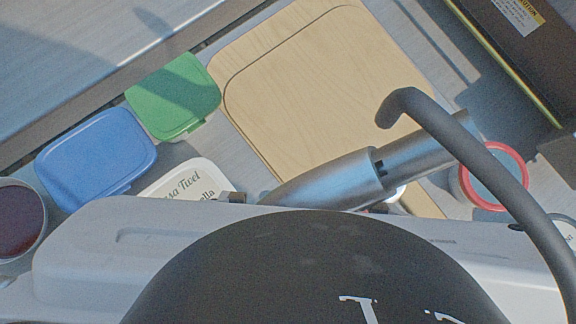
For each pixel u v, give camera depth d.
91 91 0.202
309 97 0.658
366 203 0.205
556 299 0.119
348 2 0.707
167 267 0.091
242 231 0.087
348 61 0.678
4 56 0.196
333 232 0.080
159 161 0.621
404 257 0.075
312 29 0.684
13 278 0.141
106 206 0.177
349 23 0.693
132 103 0.554
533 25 0.662
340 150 0.645
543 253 0.081
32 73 0.196
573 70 0.654
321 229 0.081
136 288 0.125
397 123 0.664
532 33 0.673
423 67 0.788
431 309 0.059
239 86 0.650
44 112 0.194
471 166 0.078
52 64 0.198
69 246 0.138
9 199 0.561
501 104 0.788
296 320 0.052
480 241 0.164
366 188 0.201
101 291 0.126
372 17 0.700
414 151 0.195
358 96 0.667
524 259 0.149
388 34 0.705
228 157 0.633
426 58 0.792
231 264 0.072
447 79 0.787
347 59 0.679
